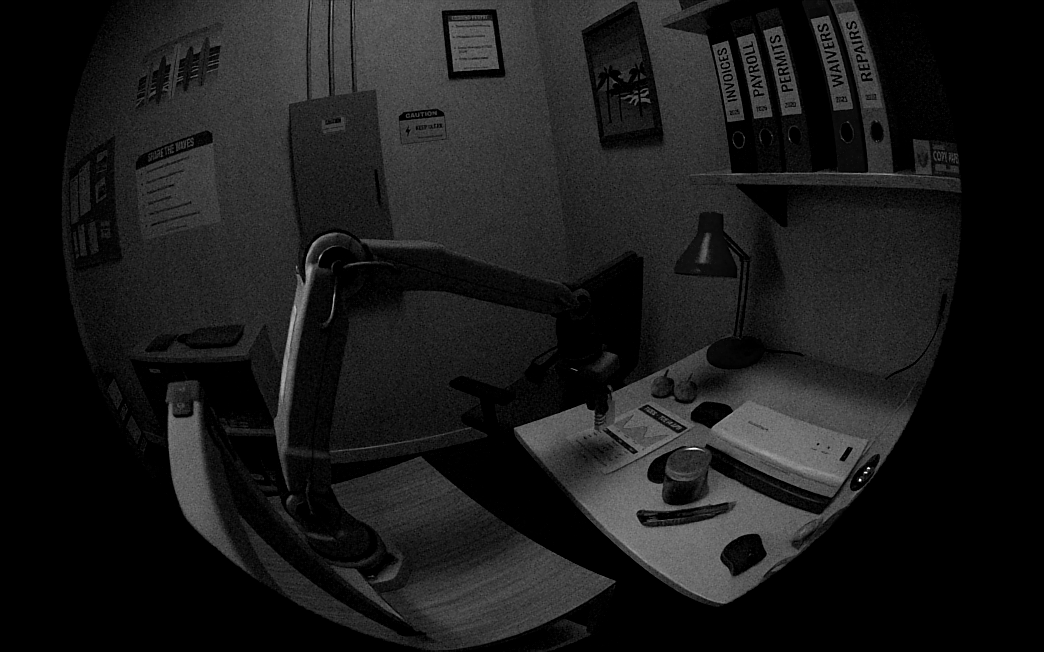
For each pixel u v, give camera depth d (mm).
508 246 1855
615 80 1379
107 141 1012
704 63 988
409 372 1711
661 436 660
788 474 349
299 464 333
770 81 572
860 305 587
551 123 1897
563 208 1926
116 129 1057
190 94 1278
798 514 265
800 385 644
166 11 1119
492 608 304
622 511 476
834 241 675
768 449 418
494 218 1827
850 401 473
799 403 582
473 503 613
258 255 1460
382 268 417
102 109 960
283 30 1439
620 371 598
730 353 883
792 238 806
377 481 678
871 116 371
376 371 1656
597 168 1608
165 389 928
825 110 562
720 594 166
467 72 1737
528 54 1854
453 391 1786
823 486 257
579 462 642
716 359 882
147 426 1037
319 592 251
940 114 255
